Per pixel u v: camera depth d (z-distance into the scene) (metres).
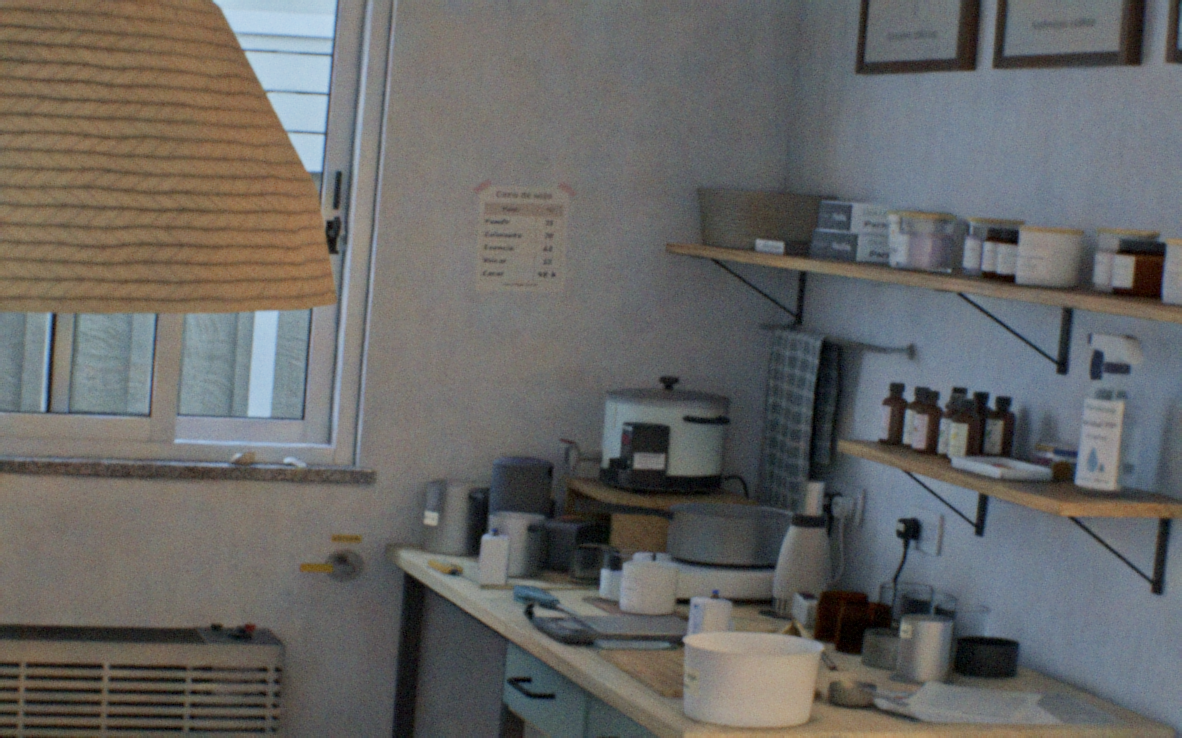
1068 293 3.408
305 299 1.013
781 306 4.839
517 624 4.047
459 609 4.895
